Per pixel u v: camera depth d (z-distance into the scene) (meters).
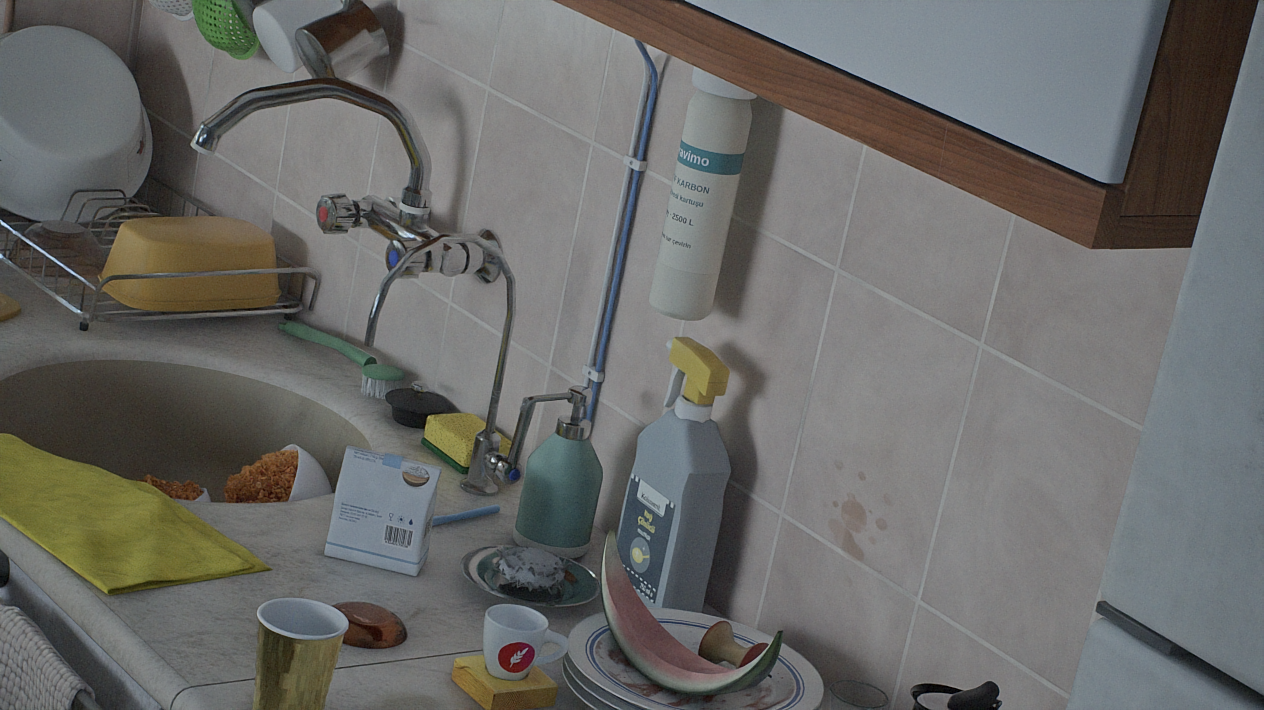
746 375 2.660
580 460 2.733
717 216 2.595
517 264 2.955
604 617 2.541
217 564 2.579
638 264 2.786
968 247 2.408
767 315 2.630
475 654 2.509
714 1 2.154
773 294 2.621
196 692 2.329
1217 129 1.883
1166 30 1.815
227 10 3.260
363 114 3.184
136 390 3.126
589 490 2.740
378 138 3.161
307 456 2.992
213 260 3.203
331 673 2.289
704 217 2.591
